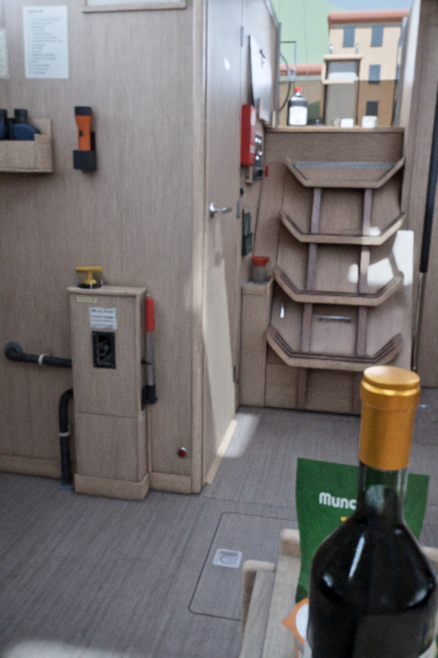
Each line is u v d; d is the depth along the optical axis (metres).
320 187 3.115
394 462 0.320
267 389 2.937
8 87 1.937
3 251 2.079
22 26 1.881
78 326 1.993
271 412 2.909
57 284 2.066
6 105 1.952
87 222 1.991
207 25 1.817
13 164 1.890
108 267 2.013
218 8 1.952
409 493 0.519
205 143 1.901
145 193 1.927
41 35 1.875
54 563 1.754
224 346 2.458
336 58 4.525
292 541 0.646
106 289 1.953
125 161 1.916
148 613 1.560
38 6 1.856
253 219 3.089
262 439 2.607
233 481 2.243
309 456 2.455
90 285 1.946
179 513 2.025
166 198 1.917
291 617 0.465
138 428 2.038
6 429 2.250
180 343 2.025
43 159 1.901
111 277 2.020
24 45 1.894
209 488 2.190
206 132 1.893
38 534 1.894
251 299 2.846
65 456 2.154
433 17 2.835
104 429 2.065
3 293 2.117
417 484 0.515
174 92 1.834
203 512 2.033
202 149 1.858
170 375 2.061
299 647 0.449
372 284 2.964
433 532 1.939
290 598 0.583
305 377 2.804
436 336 3.191
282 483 2.234
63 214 2.001
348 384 2.848
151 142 1.885
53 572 1.714
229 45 2.167
